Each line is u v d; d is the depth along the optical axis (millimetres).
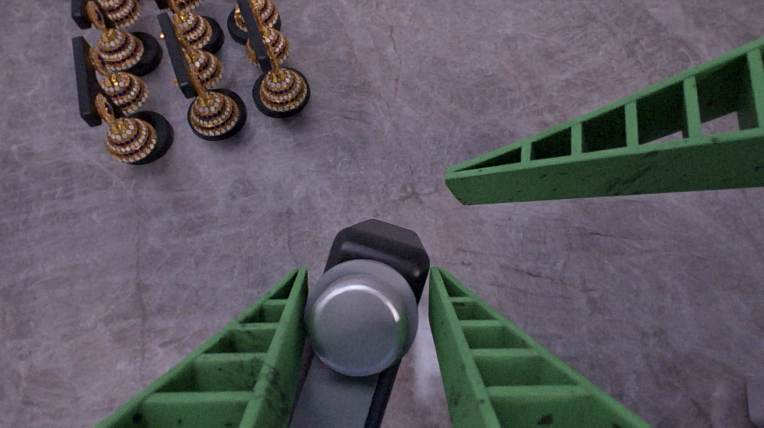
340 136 421
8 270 383
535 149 136
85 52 362
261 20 389
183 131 430
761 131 106
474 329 108
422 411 328
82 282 377
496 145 410
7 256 388
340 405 125
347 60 455
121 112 394
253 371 95
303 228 387
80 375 348
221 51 466
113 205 403
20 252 389
